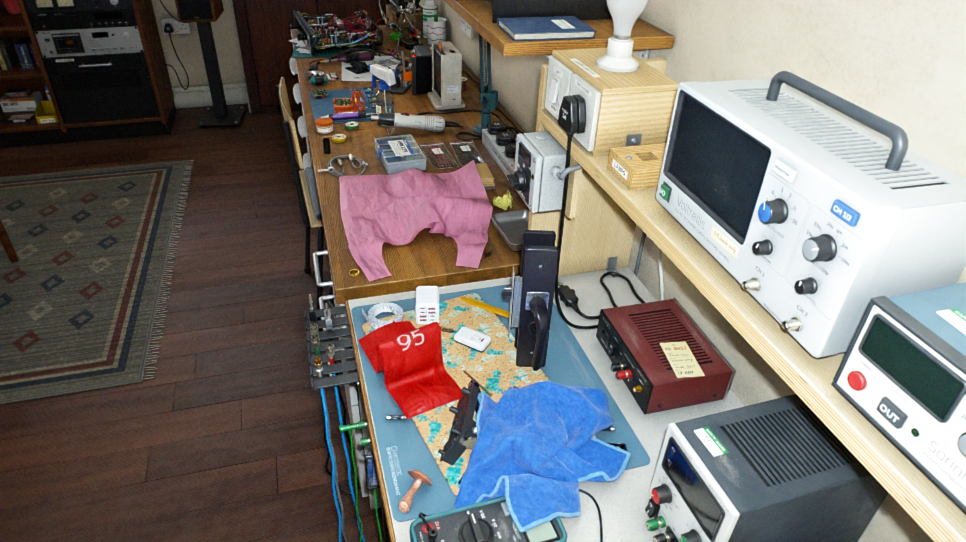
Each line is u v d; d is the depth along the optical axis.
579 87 0.932
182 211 2.937
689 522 0.749
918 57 0.696
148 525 1.626
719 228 0.674
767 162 0.596
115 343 2.182
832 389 0.550
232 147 3.537
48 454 1.797
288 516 1.663
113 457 1.797
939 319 0.471
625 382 1.044
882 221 0.480
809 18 0.836
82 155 3.402
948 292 0.500
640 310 1.107
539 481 0.838
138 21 3.265
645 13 1.215
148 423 1.904
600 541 0.817
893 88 0.731
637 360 1.002
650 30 1.154
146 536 1.601
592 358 1.108
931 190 0.512
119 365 2.094
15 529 1.601
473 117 2.015
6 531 1.595
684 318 1.093
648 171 0.838
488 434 0.902
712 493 0.694
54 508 1.655
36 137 3.475
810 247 0.524
